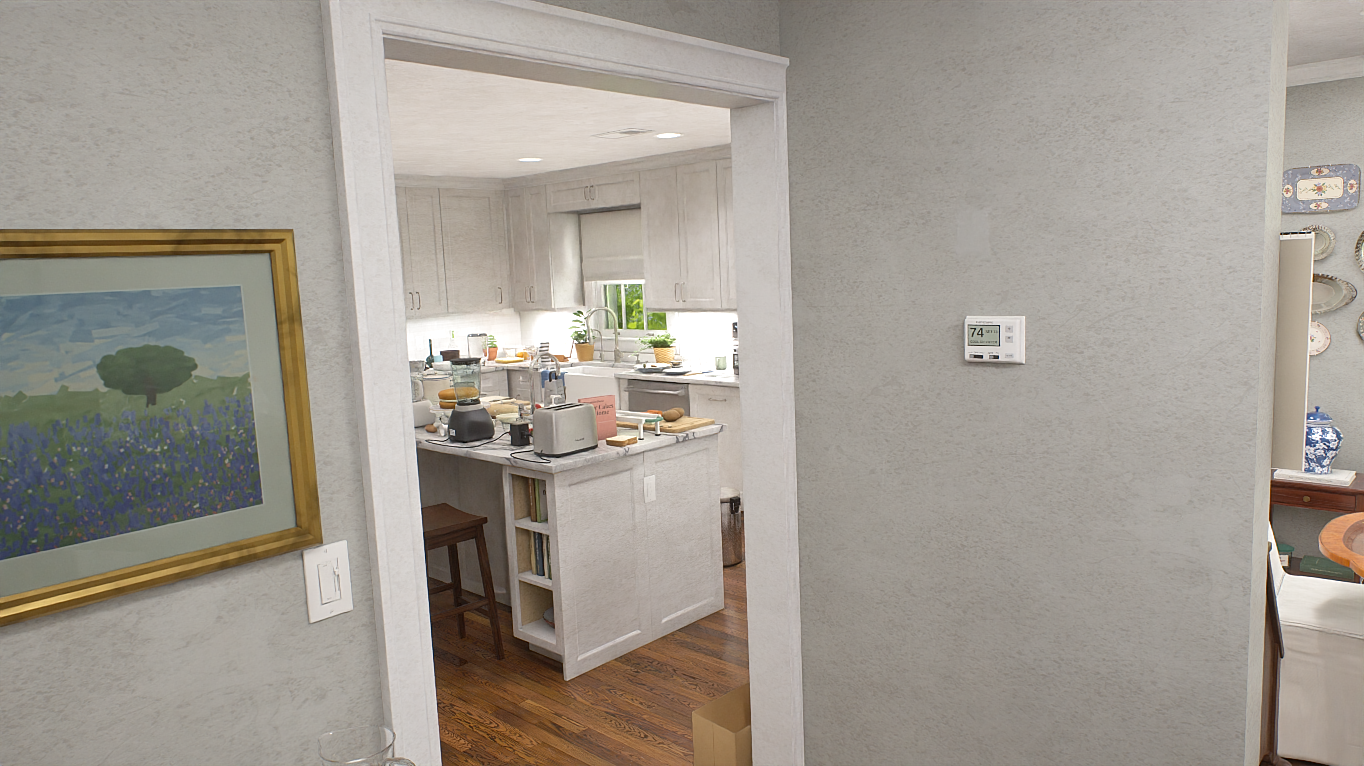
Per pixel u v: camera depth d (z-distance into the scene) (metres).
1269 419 1.662
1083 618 1.835
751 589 2.391
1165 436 1.690
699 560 4.354
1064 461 1.823
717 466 4.400
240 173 1.286
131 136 1.184
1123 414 1.736
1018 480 1.892
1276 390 1.678
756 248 2.244
